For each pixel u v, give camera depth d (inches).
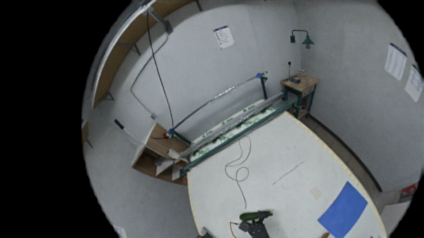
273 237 8.86
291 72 43.64
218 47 21.80
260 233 6.10
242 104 43.46
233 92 36.85
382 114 10.63
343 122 34.75
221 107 38.70
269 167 20.19
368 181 17.47
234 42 22.83
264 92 41.52
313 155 18.43
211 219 13.49
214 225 12.26
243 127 31.34
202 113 35.48
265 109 34.10
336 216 7.06
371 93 13.55
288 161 19.72
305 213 10.83
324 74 32.35
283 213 12.35
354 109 25.16
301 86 35.70
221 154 26.53
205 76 26.60
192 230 19.88
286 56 35.24
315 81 35.91
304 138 22.09
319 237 5.37
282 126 26.87
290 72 43.35
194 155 29.35
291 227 9.61
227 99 37.64
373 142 17.41
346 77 22.11
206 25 14.22
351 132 31.08
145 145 14.05
